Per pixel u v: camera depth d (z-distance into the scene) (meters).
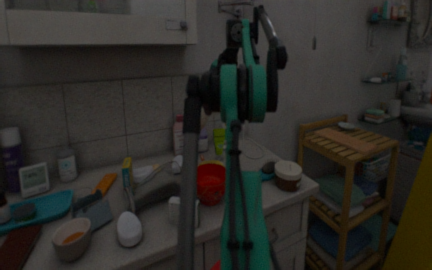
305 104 1.279
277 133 1.209
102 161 0.812
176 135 0.869
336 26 1.311
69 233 0.463
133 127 0.847
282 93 1.185
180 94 0.916
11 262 0.404
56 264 0.429
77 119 0.756
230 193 0.189
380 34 1.538
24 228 0.494
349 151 1.023
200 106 0.198
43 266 0.423
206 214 0.568
